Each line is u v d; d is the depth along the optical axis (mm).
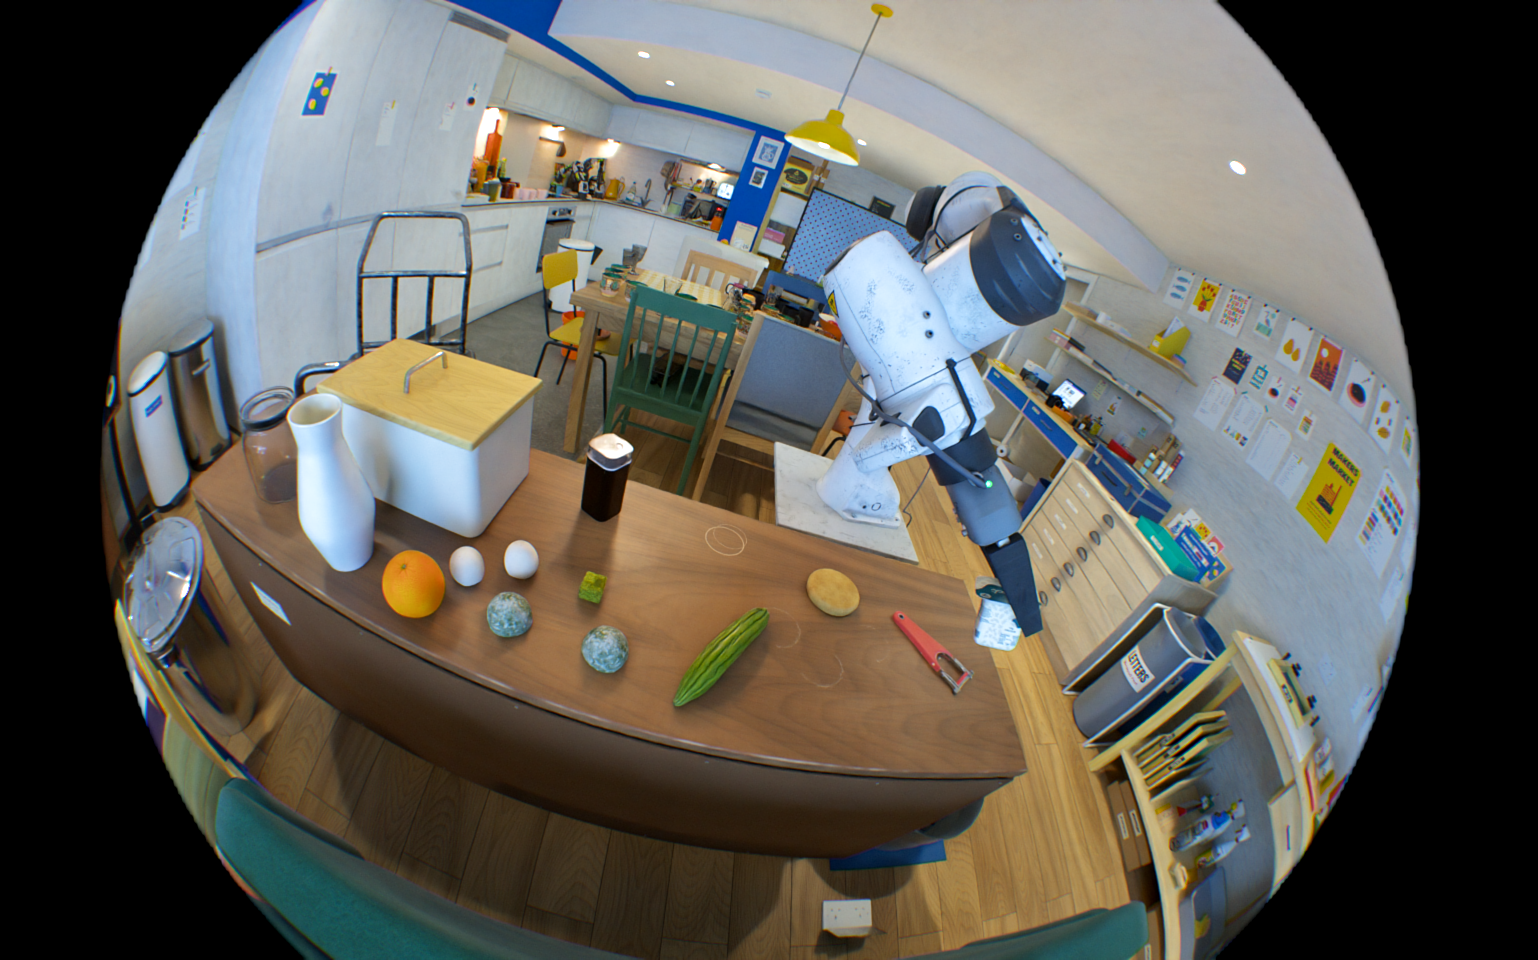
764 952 681
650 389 1775
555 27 1593
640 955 603
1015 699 1646
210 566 697
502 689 400
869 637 642
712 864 861
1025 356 4234
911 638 662
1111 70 782
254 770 426
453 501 487
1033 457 3446
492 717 441
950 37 1194
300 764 552
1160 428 2162
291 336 1114
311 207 926
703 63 1973
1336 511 798
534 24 1447
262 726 538
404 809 652
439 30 940
